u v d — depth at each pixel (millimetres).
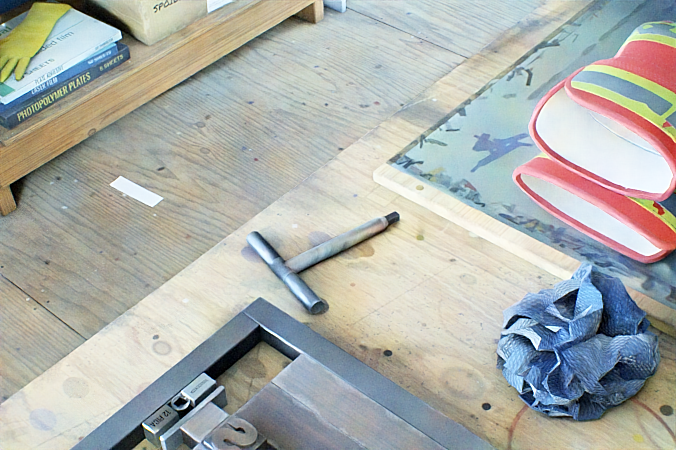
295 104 2396
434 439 576
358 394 602
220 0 2329
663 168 689
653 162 700
